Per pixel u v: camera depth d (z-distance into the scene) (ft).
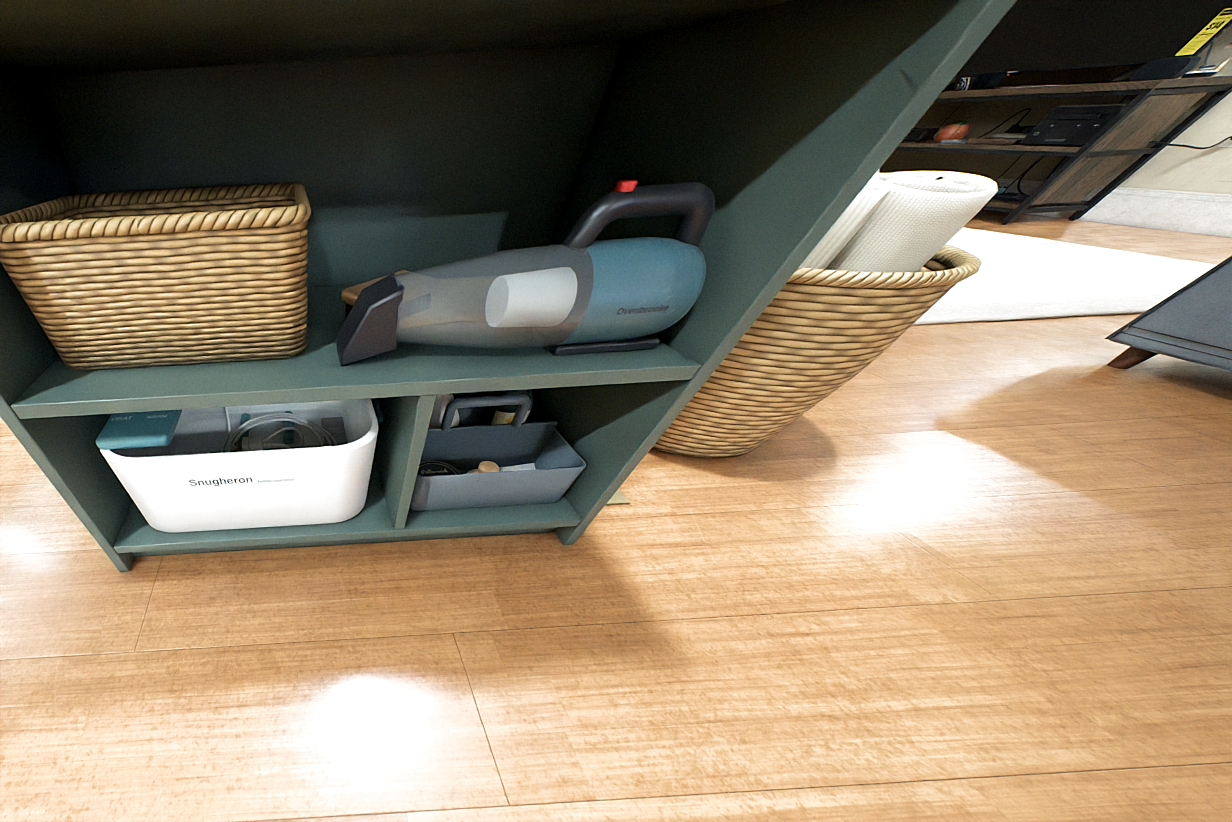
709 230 1.248
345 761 1.409
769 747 1.386
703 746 1.396
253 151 1.706
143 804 1.343
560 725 1.463
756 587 1.844
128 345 1.382
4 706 1.596
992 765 1.323
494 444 2.070
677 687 1.541
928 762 1.336
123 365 1.442
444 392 1.328
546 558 2.014
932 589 1.799
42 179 1.532
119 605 1.918
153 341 1.375
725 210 1.198
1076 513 2.081
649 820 1.258
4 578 2.067
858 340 1.846
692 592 1.839
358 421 2.030
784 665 1.584
